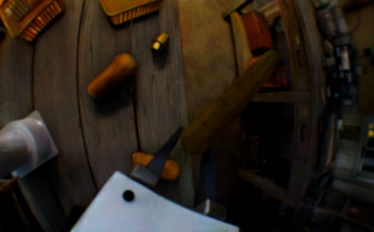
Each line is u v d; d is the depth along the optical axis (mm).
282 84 1339
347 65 533
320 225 890
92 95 279
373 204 410
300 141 804
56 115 278
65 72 282
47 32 246
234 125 1515
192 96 1320
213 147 1427
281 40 1372
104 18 306
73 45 283
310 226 987
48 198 259
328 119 647
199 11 1303
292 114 1396
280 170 1517
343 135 840
